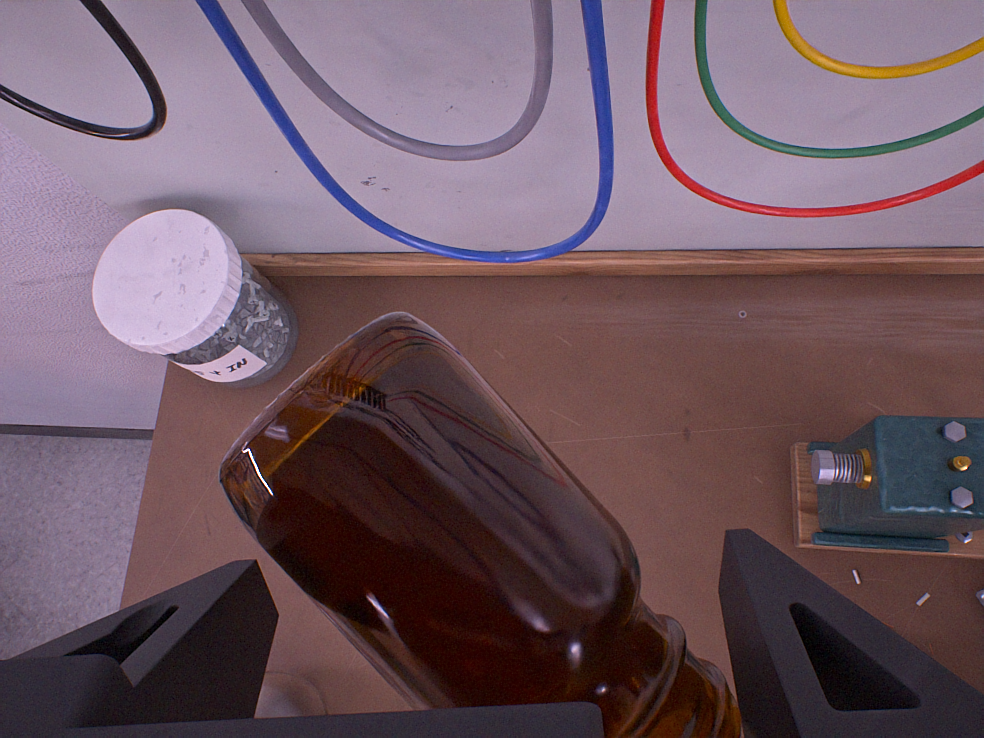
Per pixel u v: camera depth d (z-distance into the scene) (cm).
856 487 35.7
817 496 42.6
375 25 30.5
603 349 49.1
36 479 155.2
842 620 11.1
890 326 46.5
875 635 10.8
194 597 11.8
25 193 52.3
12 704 8.4
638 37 30.1
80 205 53.5
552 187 41.7
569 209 44.0
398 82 33.8
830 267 46.7
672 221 44.5
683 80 32.4
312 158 31.8
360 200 44.7
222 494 50.8
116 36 23.6
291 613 47.8
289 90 35.0
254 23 30.9
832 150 28.1
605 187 30.3
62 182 50.4
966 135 34.7
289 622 47.6
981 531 41.2
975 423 32.5
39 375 105.8
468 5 29.0
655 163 38.7
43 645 10.6
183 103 36.6
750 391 46.8
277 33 24.6
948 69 30.6
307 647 47.0
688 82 32.5
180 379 53.8
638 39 30.2
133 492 150.7
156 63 33.8
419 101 35.1
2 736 8.1
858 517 35.6
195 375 53.7
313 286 54.1
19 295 73.3
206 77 34.5
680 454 46.4
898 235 44.2
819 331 47.1
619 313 49.7
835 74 31.4
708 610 43.7
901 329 46.3
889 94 32.3
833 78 31.6
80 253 62.0
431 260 50.6
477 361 50.4
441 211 45.3
